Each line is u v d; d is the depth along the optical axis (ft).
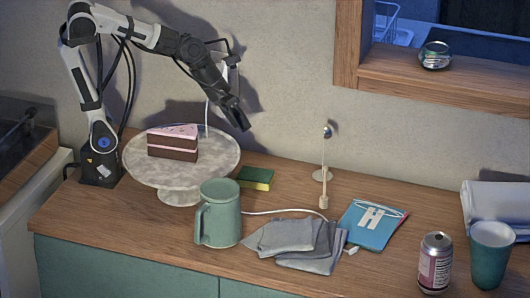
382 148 8.414
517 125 7.924
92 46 8.878
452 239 7.852
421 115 8.154
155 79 8.826
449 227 7.975
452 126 8.110
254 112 8.655
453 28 10.296
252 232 7.906
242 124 8.210
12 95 9.429
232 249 7.733
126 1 8.550
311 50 8.201
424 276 7.251
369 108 8.277
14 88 9.383
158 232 7.897
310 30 8.120
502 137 8.014
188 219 8.035
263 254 7.619
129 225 7.967
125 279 7.934
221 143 8.321
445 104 7.995
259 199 8.260
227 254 7.684
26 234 8.824
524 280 7.464
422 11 14.994
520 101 7.712
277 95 8.502
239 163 8.681
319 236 7.734
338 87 8.279
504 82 7.876
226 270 7.555
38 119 9.463
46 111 9.387
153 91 8.892
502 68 8.058
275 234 7.777
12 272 8.717
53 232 7.948
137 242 7.794
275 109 8.573
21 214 8.685
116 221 8.008
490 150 8.101
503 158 8.097
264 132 8.717
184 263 7.657
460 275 7.505
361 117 8.341
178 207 8.164
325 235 7.708
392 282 7.435
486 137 8.059
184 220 8.024
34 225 7.979
